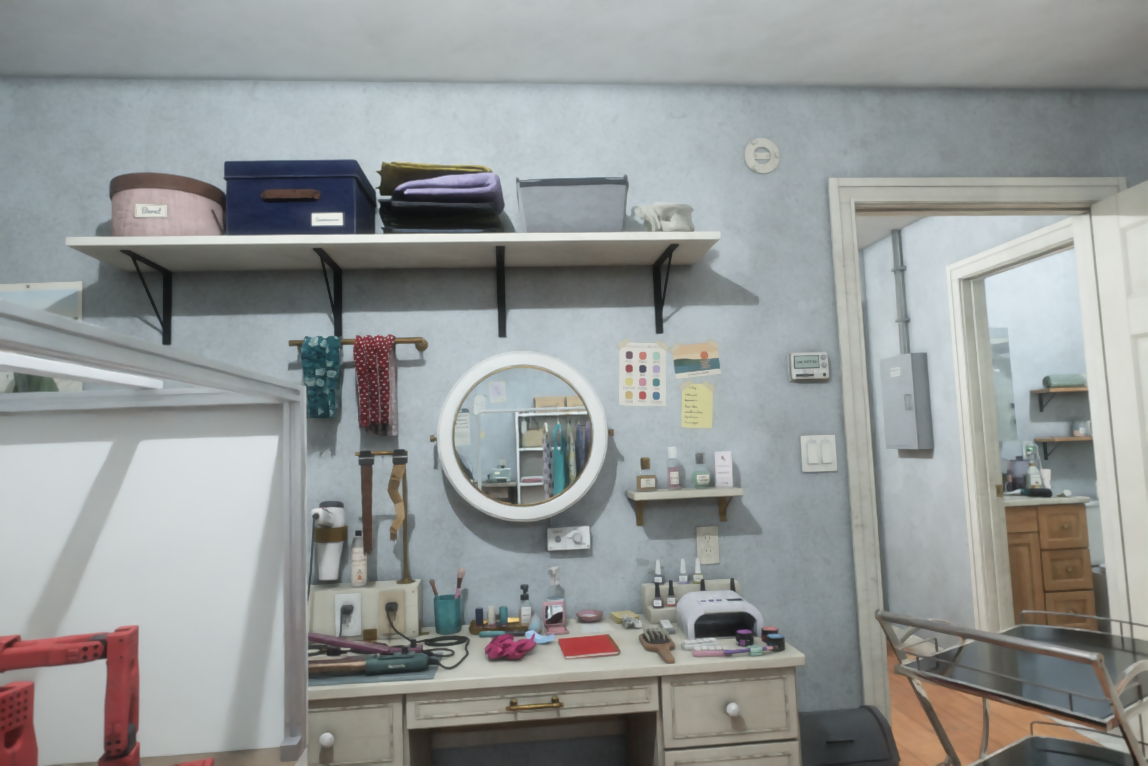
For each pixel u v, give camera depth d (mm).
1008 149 2461
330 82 2258
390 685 1626
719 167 2357
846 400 2310
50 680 1199
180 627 1227
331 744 1590
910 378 3974
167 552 1235
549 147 2308
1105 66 2348
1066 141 2485
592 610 2161
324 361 2066
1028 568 4039
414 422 2192
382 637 2000
